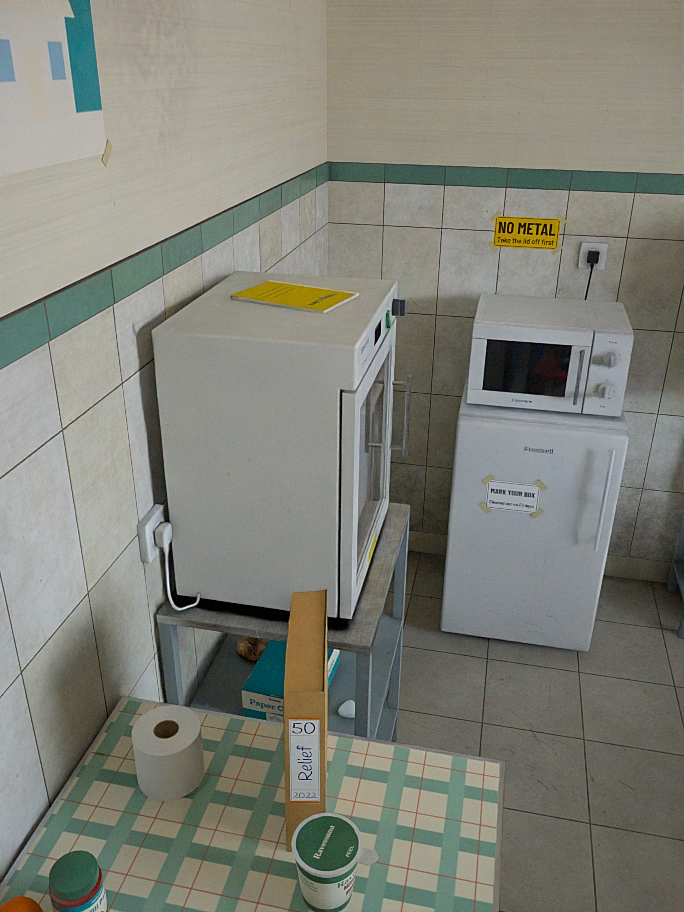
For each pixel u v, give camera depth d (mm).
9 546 1105
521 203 2610
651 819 2133
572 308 2525
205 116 1639
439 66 2494
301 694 1063
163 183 1479
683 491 2919
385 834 1230
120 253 1345
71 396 1224
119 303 1343
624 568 3116
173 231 1544
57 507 1218
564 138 2507
